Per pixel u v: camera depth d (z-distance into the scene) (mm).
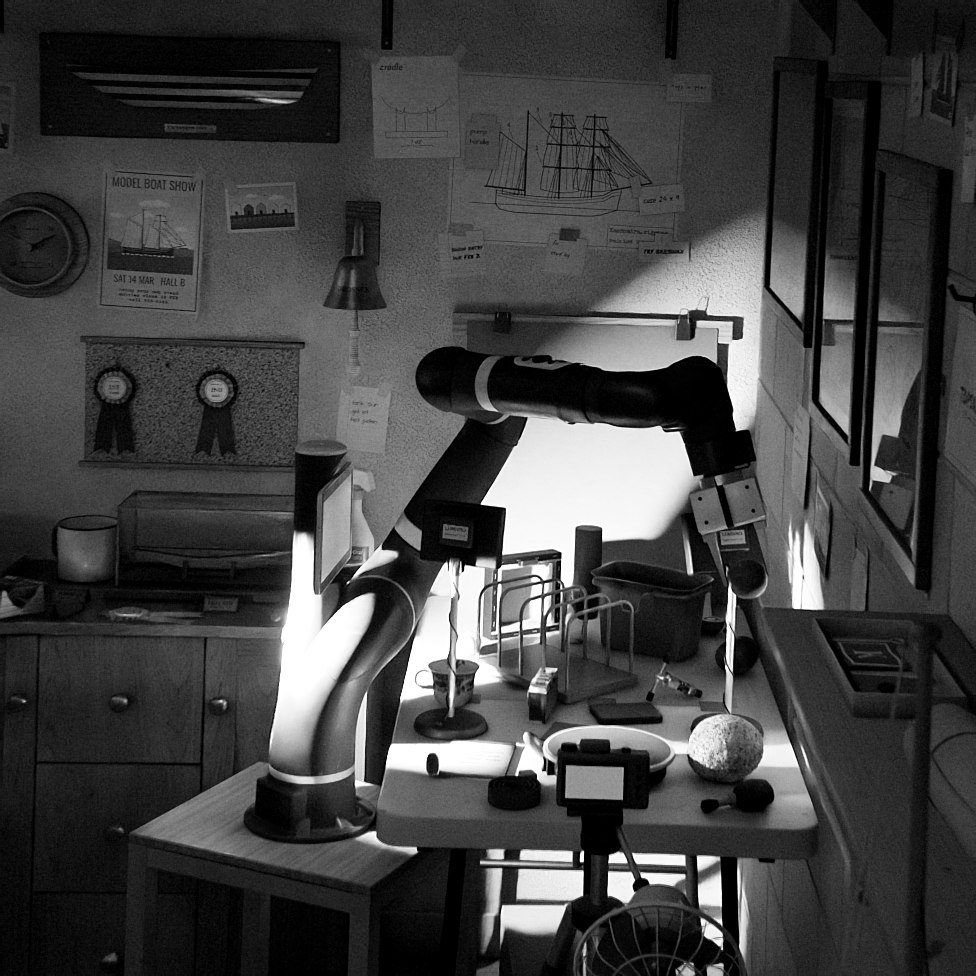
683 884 4214
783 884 3493
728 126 4043
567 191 4055
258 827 3249
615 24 4020
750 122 4043
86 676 3704
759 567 3075
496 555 3274
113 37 4002
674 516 4099
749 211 4062
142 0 4010
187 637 3697
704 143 4047
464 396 3206
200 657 3701
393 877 3127
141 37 4003
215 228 4060
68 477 4114
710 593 4148
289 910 3762
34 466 4111
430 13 4016
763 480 3930
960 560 2130
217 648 3700
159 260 4063
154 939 3278
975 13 2145
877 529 2528
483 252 4066
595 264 4072
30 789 3726
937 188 2229
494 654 3662
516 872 4209
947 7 2294
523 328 4059
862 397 2755
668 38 4019
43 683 3705
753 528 3355
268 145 4042
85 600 3805
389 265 4070
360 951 3080
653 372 3040
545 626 3490
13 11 4012
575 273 4069
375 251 4051
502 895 4214
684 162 4051
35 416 4100
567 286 4077
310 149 4044
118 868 3743
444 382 3221
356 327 3946
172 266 4064
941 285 2241
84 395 4096
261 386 4084
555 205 4058
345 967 3766
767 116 4041
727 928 3096
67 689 3706
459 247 4065
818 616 2133
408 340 4087
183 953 3761
